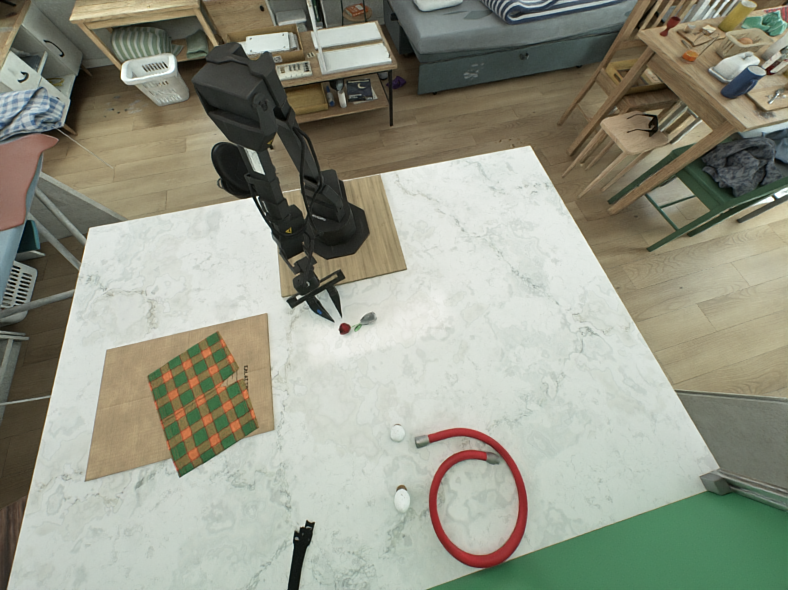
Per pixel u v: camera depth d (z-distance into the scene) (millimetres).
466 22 1849
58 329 1467
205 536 494
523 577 442
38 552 484
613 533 483
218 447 543
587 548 466
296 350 623
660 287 1587
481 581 455
